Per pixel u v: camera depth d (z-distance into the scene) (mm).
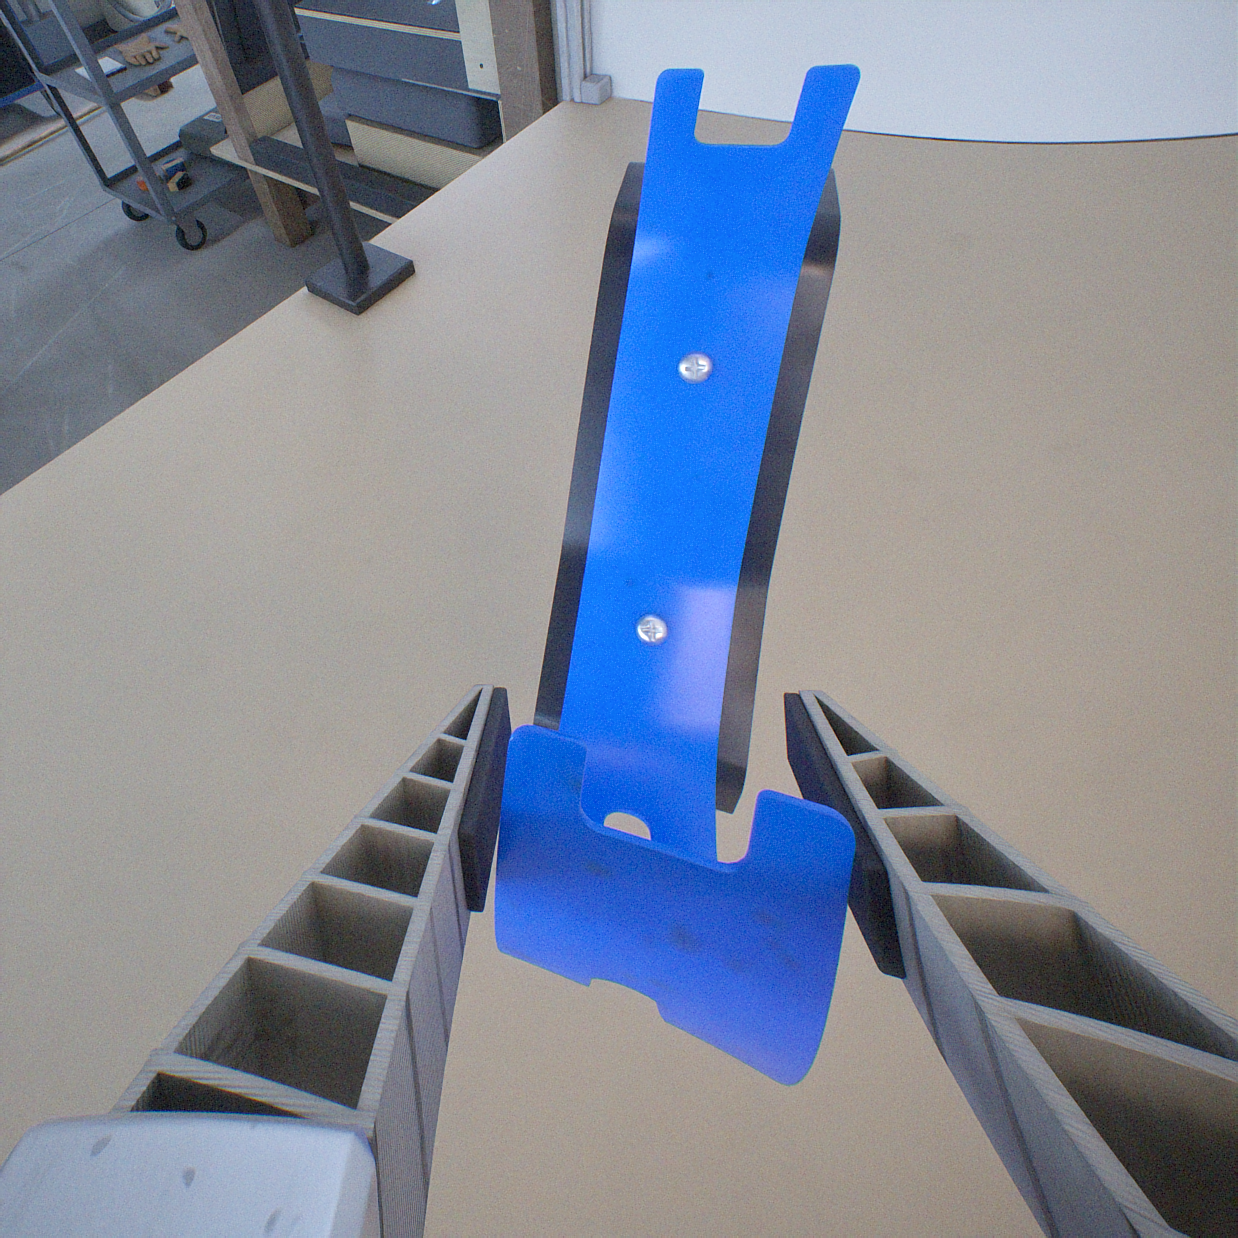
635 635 189
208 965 286
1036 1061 65
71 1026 286
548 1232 234
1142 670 296
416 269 570
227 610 391
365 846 92
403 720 331
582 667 190
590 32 667
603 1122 241
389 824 91
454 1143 245
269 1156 58
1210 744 282
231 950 287
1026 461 358
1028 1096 65
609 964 99
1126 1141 68
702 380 179
